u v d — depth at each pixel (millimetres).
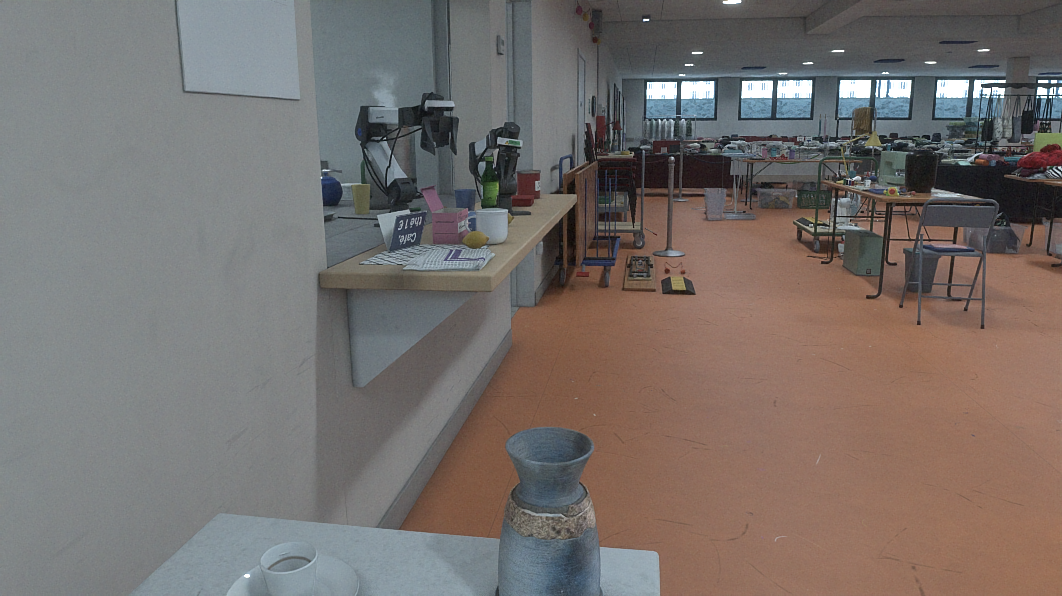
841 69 20089
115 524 1037
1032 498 2391
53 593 920
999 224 7181
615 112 14682
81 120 955
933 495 2435
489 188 2475
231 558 877
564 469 711
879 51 15375
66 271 938
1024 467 2615
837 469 2644
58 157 918
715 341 4281
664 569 2057
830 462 2701
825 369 3753
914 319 4708
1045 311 4865
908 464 2668
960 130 21667
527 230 2352
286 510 1564
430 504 2440
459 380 3071
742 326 4598
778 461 2719
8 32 832
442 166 3734
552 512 724
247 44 1354
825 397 3360
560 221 6004
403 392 2341
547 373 3754
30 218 877
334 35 3965
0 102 826
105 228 1008
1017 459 2681
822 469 2646
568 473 718
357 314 1869
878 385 3504
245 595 788
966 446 2806
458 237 2086
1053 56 15856
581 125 8743
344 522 1882
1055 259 6817
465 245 2042
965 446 2807
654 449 2843
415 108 2368
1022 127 10056
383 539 921
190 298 1211
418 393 2501
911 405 3241
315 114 1660
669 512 2369
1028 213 9258
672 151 13650
